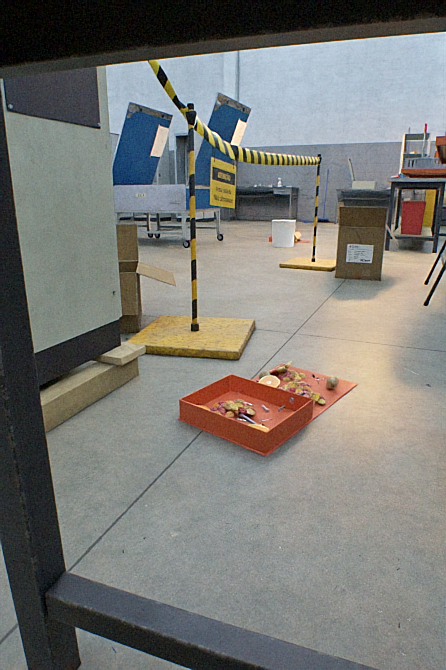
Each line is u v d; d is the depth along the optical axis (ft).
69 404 4.354
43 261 4.042
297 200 37.113
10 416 1.503
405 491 3.297
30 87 3.655
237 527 2.943
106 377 4.855
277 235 18.858
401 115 32.694
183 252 17.188
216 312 8.377
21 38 1.126
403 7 0.847
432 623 2.253
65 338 4.427
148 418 4.393
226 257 15.804
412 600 2.390
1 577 2.530
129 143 19.172
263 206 38.719
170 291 10.203
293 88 35.106
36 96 3.724
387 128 33.300
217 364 5.803
